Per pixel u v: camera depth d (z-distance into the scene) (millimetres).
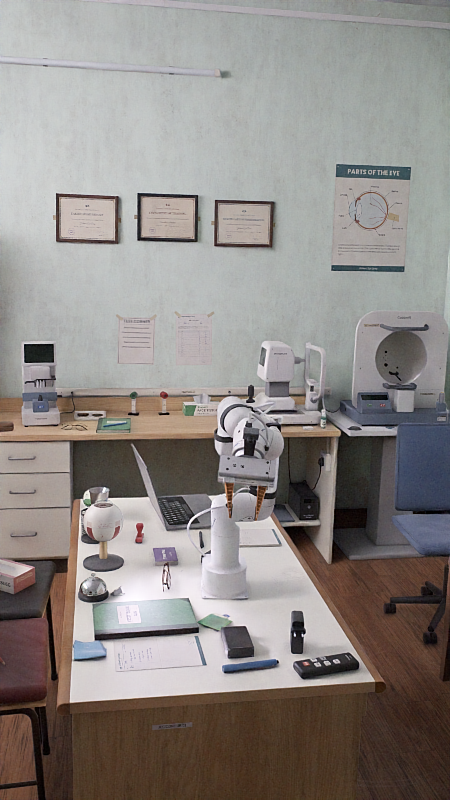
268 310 4532
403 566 4294
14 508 3951
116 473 4572
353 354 4670
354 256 4548
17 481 3911
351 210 4493
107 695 1687
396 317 4291
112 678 1753
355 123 4406
